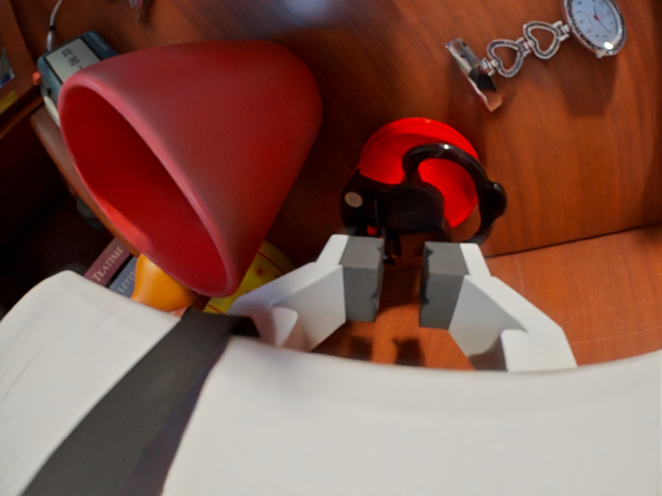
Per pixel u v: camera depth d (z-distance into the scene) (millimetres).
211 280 105
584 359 68
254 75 68
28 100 100
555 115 71
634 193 63
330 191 164
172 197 128
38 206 229
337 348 180
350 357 166
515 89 74
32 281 233
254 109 66
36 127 119
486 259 149
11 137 98
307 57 102
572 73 53
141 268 158
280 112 78
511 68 66
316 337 60
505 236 129
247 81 65
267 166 73
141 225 117
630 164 57
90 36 99
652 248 59
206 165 50
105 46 111
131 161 106
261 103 69
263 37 99
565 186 89
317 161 150
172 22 99
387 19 75
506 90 76
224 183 56
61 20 90
